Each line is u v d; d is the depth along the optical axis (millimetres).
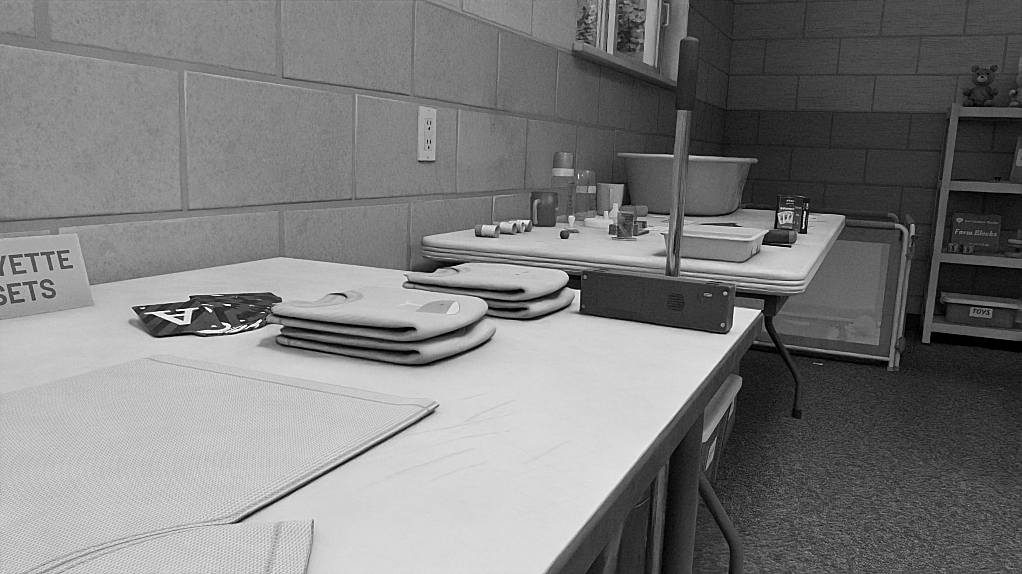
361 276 1155
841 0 4648
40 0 940
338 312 707
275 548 364
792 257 1610
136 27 1059
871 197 4717
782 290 1410
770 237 1870
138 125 1076
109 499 407
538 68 2273
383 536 390
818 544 2030
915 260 4670
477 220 2021
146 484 426
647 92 3323
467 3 1858
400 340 687
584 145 2688
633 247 1669
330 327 711
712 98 4565
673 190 1214
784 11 4772
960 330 4302
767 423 2948
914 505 2291
